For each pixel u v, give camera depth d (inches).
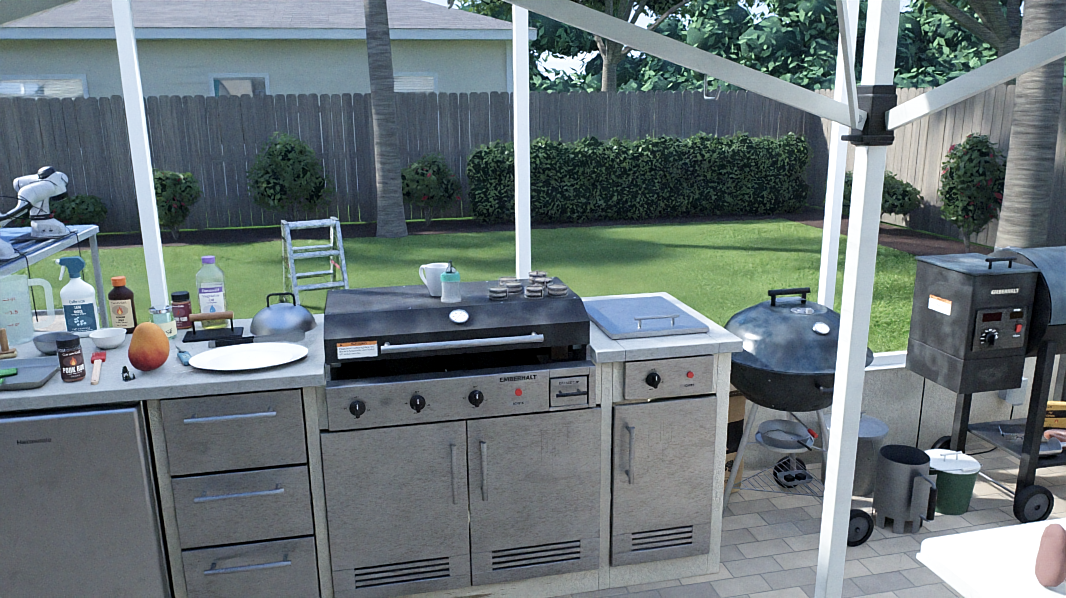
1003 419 151.83
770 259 325.62
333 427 92.50
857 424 46.55
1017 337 117.49
